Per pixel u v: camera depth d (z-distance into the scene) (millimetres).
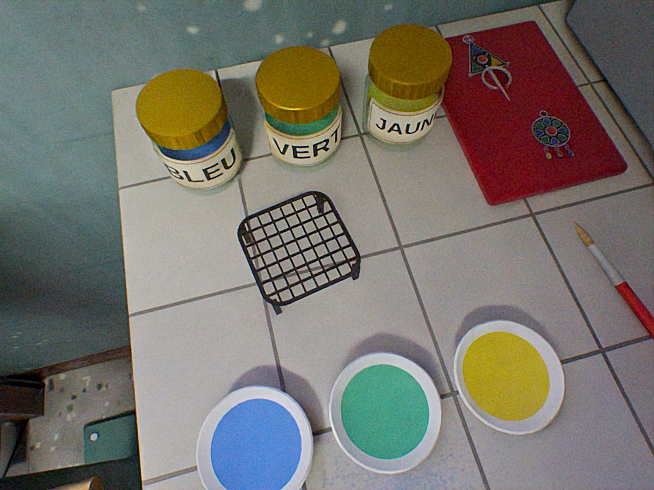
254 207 311
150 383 263
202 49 347
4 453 1024
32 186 441
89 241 566
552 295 283
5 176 418
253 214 280
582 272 289
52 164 420
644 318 270
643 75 305
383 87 274
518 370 252
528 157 312
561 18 385
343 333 274
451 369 265
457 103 332
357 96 351
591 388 260
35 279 621
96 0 291
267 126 285
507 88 338
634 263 291
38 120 368
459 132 324
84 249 581
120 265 650
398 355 250
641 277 287
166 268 292
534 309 279
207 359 268
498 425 235
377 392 248
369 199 313
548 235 300
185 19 320
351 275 264
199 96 261
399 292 284
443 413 255
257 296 284
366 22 365
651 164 323
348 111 345
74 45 316
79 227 530
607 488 239
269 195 315
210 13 321
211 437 238
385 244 298
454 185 317
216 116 256
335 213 280
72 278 648
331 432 251
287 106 257
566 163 310
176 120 254
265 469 232
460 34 378
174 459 246
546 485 239
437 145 331
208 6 316
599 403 256
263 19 337
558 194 313
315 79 265
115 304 784
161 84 265
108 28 311
